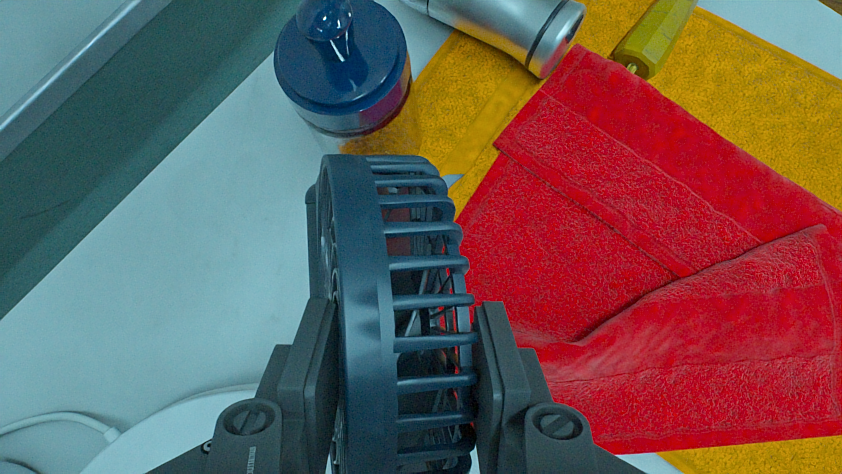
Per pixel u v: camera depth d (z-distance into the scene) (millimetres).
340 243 131
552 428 107
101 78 662
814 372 343
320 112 280
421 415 129
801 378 344
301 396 111
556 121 387
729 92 391
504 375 116
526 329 360
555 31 354
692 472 343
